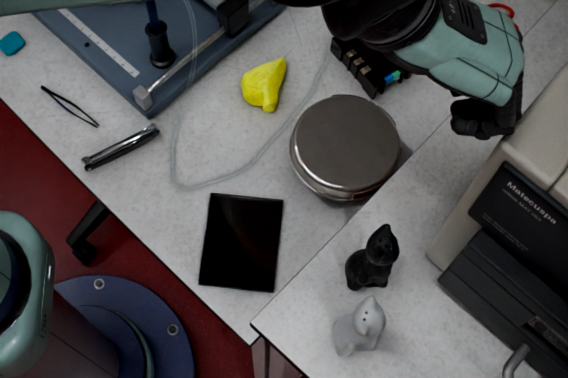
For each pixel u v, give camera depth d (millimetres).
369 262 667
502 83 418
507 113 438
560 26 867
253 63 1010
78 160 941
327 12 355
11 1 316
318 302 713
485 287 606
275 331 700
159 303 1576
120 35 995
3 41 1015
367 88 979
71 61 1009
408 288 720
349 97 906
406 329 702
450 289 668
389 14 361
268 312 708
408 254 735
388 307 711
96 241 1684
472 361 689
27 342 806
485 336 699
